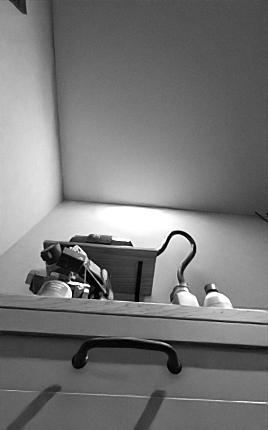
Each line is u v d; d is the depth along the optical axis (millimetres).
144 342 257
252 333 332
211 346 314
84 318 330
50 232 1455
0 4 1005
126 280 956
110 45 1599
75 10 1519
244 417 232
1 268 1073
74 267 566
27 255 1192
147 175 1992
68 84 1699
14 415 216
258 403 245
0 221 1138
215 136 1857
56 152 1808
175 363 266
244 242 1576
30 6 1250
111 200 2090
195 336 319
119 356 288
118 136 1855
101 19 1539
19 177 1283
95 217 1751
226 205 2113
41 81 1453
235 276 1185
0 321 313
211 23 1549
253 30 1565
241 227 1832
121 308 354
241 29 1563
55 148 1780
